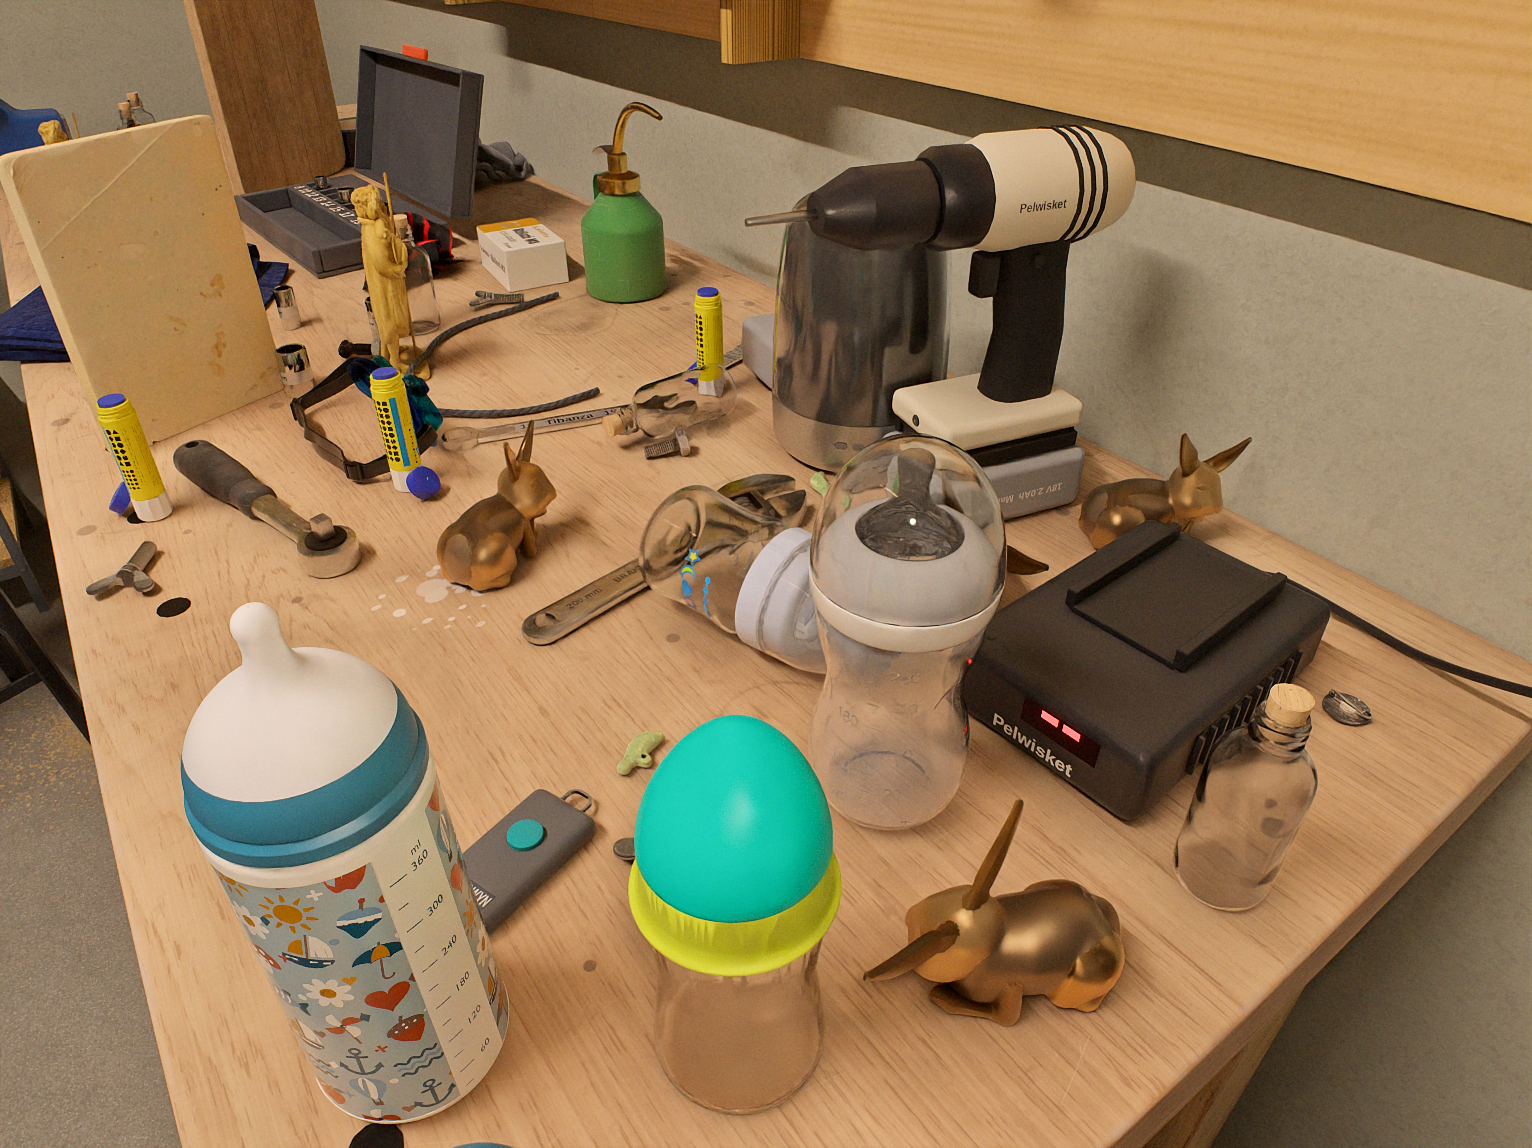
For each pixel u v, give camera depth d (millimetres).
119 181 638
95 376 666
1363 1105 716
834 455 659
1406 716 484
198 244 696
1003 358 591
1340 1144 747
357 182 1213
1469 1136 647
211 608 556
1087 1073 340
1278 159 510
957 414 589
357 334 885
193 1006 358
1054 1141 321
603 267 924
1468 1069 632
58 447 714
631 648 528
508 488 578
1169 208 609
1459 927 606
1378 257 518
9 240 1144
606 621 547
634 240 910
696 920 267
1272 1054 777
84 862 1496
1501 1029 603
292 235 1035
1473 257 480
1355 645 529
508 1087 336
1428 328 509
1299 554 601
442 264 1005
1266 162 549
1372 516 569
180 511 641
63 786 1622
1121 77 567
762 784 265
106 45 1941
